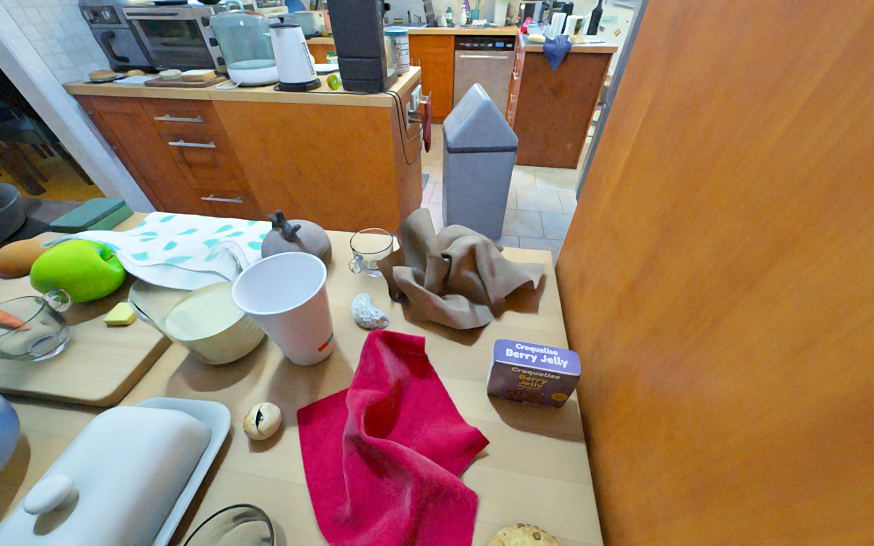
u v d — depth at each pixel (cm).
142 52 152.7
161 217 59.3
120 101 146.1
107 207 57.3
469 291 43.3
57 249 37.6
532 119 260.5
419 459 26.6
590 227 37.0
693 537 16.8
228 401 33.7
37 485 21.3
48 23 137.3
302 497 27.4
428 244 40.8
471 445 28.8
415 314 41.5
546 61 232.2
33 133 236.8
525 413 32.5
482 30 299.7
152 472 24.7
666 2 25.4
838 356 11.2
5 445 27.1
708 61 19.6
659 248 22.7
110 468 23.7
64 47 143.1
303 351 34.2
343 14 112.5
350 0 109.5
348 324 41.2
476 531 25.6
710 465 16.2
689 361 18.5
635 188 27.2
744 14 17.1
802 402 12.2
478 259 41.3
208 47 143.9
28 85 136.7
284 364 36.9
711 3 19.9
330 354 37.9
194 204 183.0
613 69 355.6
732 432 15.1
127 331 38.4
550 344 38.7
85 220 54.2
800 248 12.9
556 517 26.2
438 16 340.0
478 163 167.6
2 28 124.2
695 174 19.7
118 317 38.8
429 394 33.9
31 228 59.0
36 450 30.3
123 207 59.4
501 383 31.4
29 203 65.8
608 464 26.7
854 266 11.0
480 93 156.0
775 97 14.7
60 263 36.9
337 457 29.3
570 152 273.5
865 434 10.2
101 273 39.2
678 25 23.3
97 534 21.3
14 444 28.1
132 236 50.7
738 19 17.5
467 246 40.9
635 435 23.2
